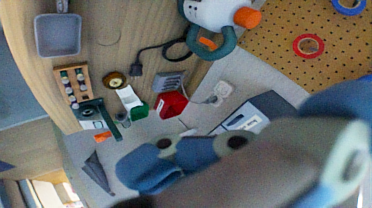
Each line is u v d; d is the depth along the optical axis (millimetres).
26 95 824
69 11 151
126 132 1292
